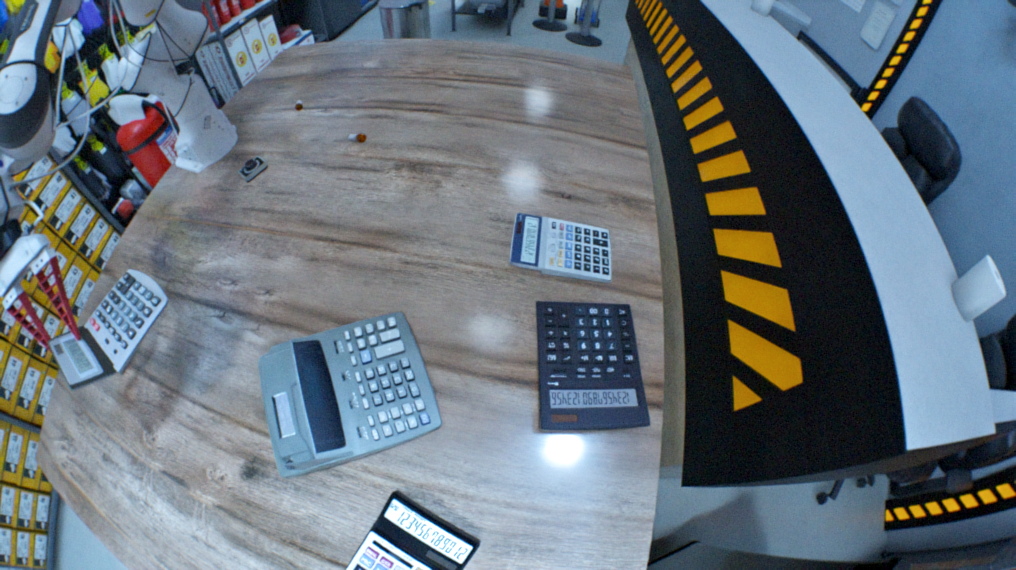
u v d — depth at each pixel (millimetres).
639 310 575
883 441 180
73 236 925
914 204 315
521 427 482
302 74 950
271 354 457
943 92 688
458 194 683
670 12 873
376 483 435
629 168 744
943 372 181
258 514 393
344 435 427
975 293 188
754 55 469
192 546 347
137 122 982
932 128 702
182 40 482
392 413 453
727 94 561
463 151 746
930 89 778
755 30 581
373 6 3094
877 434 190
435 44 1028
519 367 524
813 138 341
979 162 556
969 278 200
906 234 274
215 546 356
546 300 579
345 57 996
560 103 857
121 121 963
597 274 591
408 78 906
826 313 298
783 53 525
